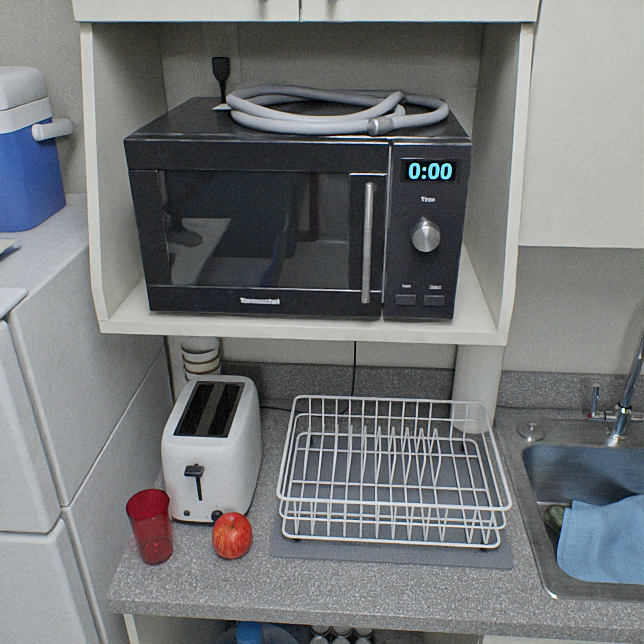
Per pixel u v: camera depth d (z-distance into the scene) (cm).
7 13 118.0
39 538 95.3
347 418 148.5
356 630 184.8
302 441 140.3
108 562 117.0
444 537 115.5
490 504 119.7
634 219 96.0
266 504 123.6
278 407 152.5
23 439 86.0
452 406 144.8
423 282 92.5
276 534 116.2
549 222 97.1
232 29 116.4
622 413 137.8
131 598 104.4
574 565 126.6
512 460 134.6
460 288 108.9
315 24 115.4
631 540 135.0
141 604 104.5
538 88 87.7
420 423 146.7
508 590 105.7
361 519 109.2
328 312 96.1
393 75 118.8
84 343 104.0
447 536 115.7
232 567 110.0
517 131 87.9
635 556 131.0
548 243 98.8
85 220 114.5
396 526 117.9
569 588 105.8
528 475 143.2
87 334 105.0
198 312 100.9
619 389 147.7
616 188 93.8
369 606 103.0
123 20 87.0
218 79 118.6
